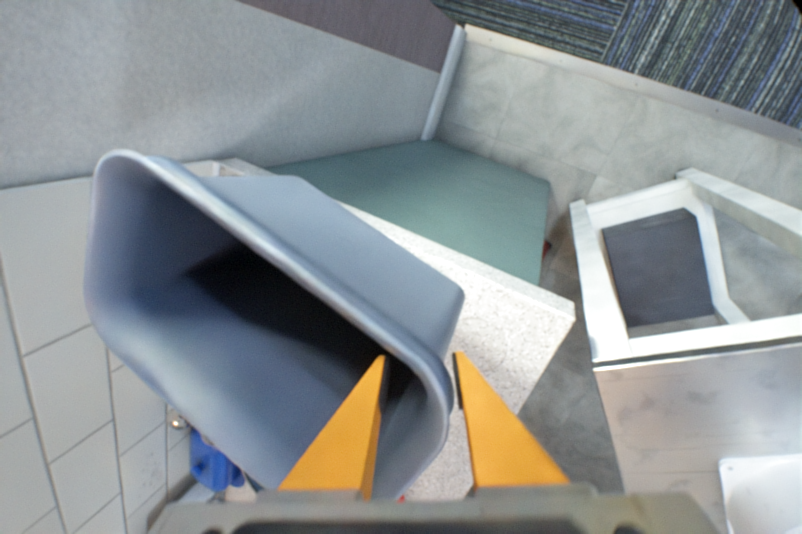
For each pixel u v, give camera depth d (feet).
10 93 0.822
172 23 1.094
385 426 0.835
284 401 0.807
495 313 1.247
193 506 0.291
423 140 3.758
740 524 1.139
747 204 2.068
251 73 1.451
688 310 2.971
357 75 2.170
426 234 1.597
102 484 1.590
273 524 0.222
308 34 1.649
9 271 0.948
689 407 1.197
